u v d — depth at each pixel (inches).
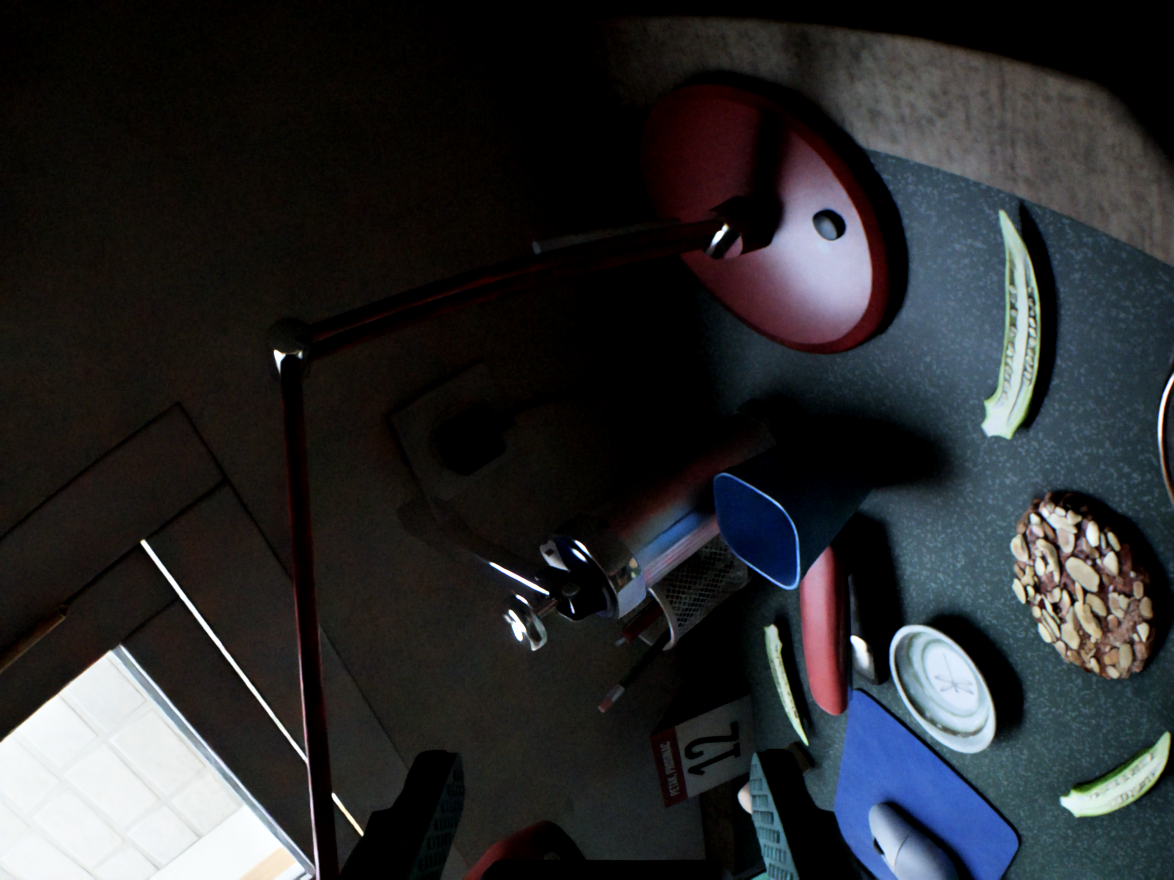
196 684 23.78
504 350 21.27
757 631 26.02
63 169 13.22
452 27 13.98
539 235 19.26
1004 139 6.07
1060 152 5.24
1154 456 7.52
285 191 15.86
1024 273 7.67
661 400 21.98
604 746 34.50
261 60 13.18
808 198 10.74
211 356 17.89
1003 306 8.95
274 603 23.05
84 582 19.93
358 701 26.64
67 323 15.72
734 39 9.07
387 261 18.16
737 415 18.11
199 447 19.24
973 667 15.36
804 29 7.55
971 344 10.40
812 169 10.05
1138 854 12.62
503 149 17.07
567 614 18.45
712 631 29.05
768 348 16.21
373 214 17.14
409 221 17.63
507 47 14.09
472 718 29.60
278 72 13.57
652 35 10.54
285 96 14.09
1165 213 4.18
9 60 10.69
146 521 19.77
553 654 29.65
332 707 26.28
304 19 12.70
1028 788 16.39
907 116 7.49
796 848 6.05
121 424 17.91
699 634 30.16
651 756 36.81
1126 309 6.23
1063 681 13.26
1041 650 13.56
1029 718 15.13
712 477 17.45
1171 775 10.58
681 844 43.58
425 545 24.25
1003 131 5.95
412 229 17.81
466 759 30.73
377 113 15.23
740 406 18.09
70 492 18.33
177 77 12.75
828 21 7.14
